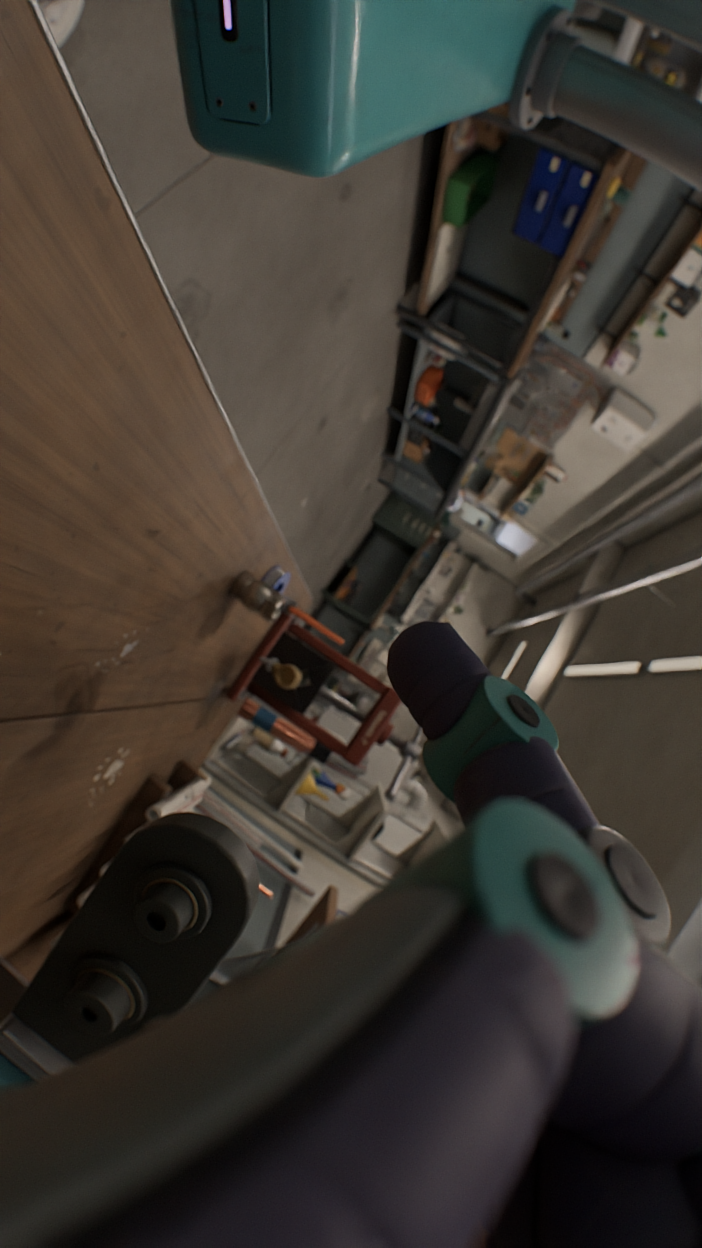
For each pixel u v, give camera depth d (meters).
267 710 0.964
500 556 6.532
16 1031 0.148
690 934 1.092
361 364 2.774
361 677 0.686
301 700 0.688
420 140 1.526
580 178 1.250
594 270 2.066
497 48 0.124
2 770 0.228
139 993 0.150
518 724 0.061
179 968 0.156
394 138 0.134
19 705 0.216
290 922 0.910
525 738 0.058
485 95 0.151
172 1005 0.153
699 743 1.893
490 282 2.623
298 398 2.326
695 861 1.250
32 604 0.187
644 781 2.142
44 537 0.172
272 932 0.834
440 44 0.102
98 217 0.103
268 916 0.885
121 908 0.161
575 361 2.769
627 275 1.953
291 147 0.118
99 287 0.123
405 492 5.299
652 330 2.056
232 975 0.640
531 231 1.621
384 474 5.639
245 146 0.125
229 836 0.177
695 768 1.821
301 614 0.445
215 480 0.278
